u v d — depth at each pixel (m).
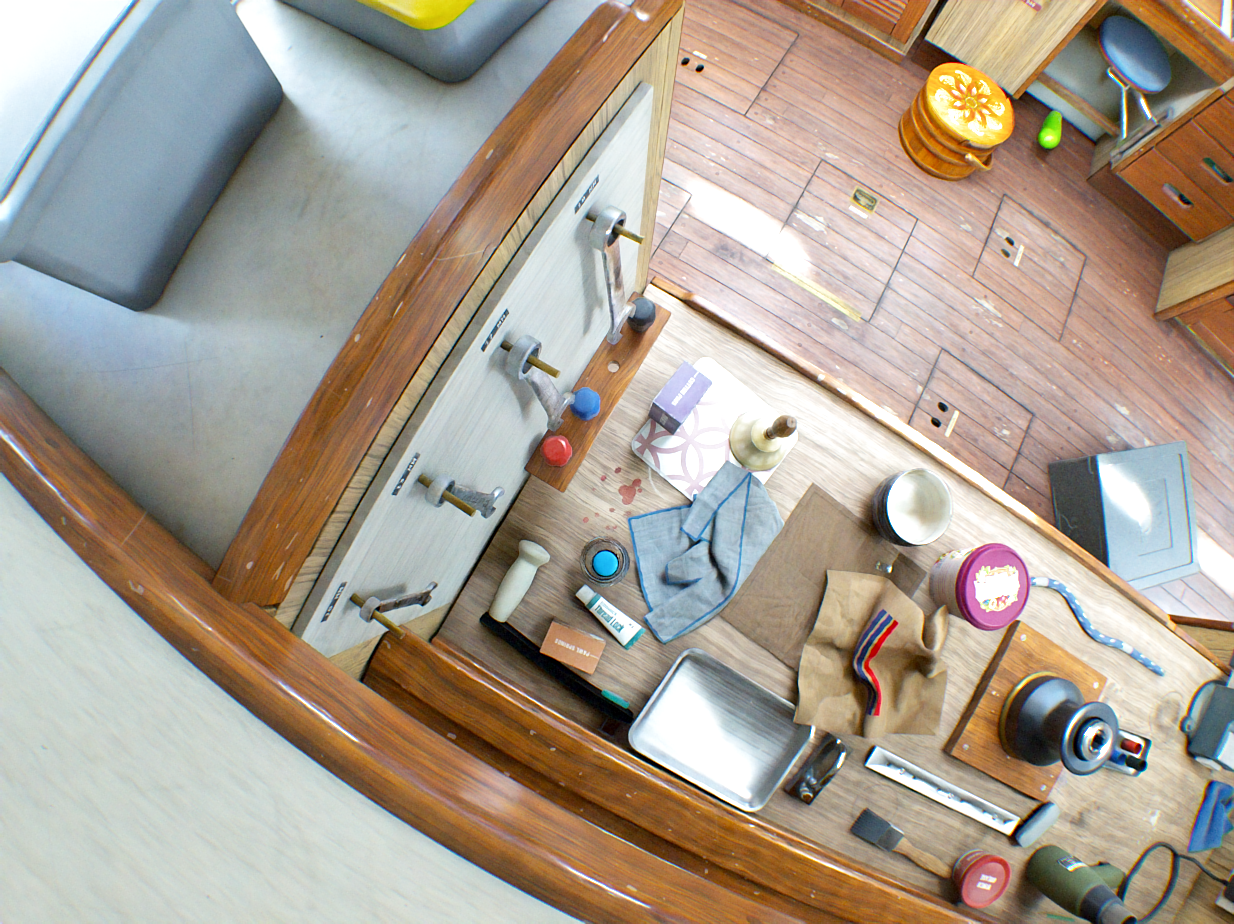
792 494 0.856
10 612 0.150
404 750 0.239
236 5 0.337
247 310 0.312
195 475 0.301
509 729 0.549
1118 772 0.805
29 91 0.200
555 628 0.807
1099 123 1.734
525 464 0.735
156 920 0.093
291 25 0.334
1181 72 1.402
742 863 0.534
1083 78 1.811
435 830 0.219
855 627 0.825
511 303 0.382
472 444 0.476
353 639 0.443
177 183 0.280
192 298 0.313
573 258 0.449
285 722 0.223
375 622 0.478
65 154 0.202
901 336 1.790
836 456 0.862
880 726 0.779
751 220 1.826
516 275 0.364
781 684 0.827
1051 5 1.326
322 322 0.311
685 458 0.857
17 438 0.240
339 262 0.315
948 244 1.826
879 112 1.879
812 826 0.802
